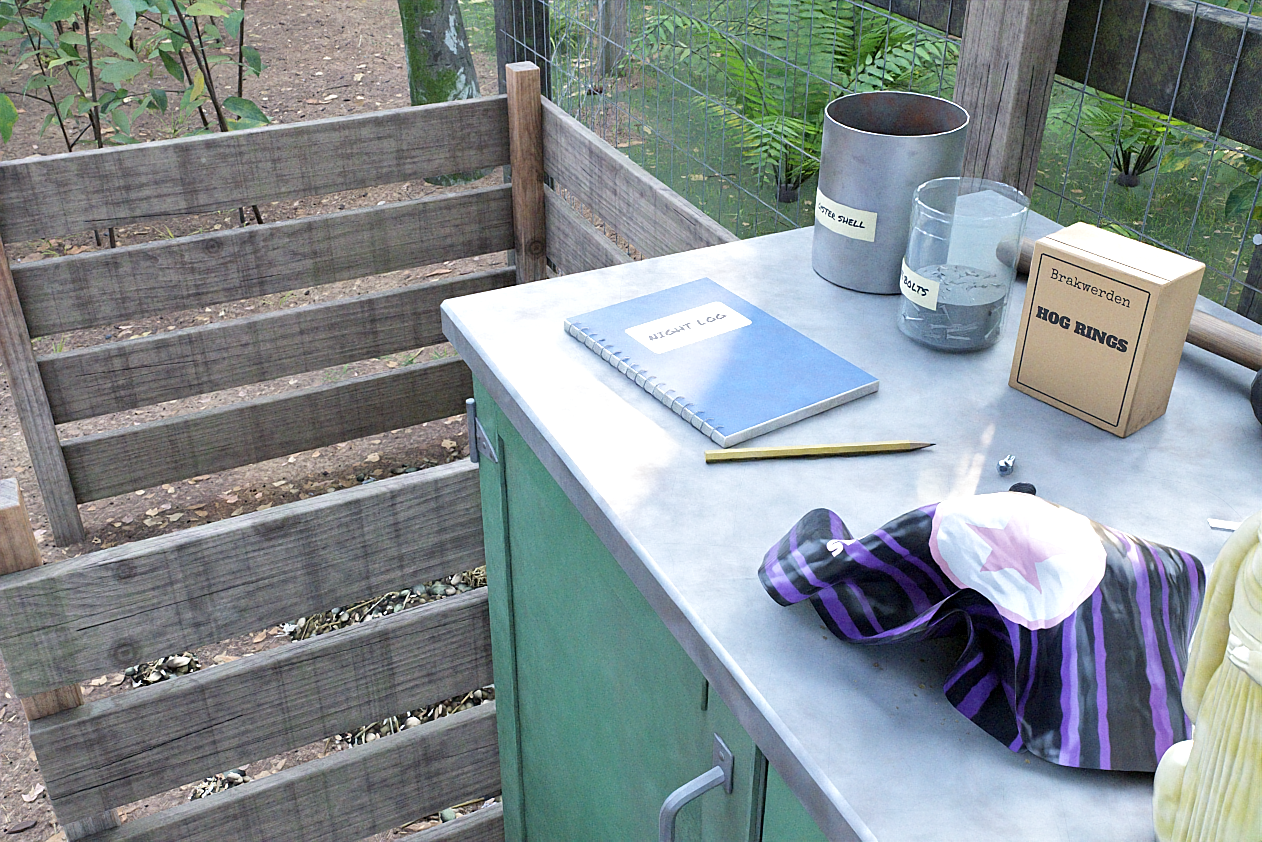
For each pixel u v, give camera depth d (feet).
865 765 1.916
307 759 5.662
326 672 4.046
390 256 7.165
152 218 6.489
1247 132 3.370
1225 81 3.396
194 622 3.738
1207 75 3.442
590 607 2.938
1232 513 2.470
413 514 3.895
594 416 2.775
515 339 3.081
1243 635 1.529
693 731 2.519
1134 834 1.810
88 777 3.840
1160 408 2.751
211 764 4.022
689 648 2.244
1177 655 1.968
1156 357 2.626
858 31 13.105
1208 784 1.644
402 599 6.049
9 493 3.437
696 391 2.810
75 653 3.614
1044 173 11.829
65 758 3.771
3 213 6.173
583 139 6.535
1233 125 3.404
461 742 4.466
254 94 14.095
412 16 11.316
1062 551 1.986
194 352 6.934
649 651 2.644
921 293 2.966
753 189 11.508
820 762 1.921
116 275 6.549
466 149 7.054
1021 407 2.808
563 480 2.675
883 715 2.005
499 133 7.094
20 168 6.109
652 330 3.059
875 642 2.021
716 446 2.672
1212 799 1.637
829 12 13.123
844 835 1.860
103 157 6.246
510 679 3.719
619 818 3.108
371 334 7.351
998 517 2.027
